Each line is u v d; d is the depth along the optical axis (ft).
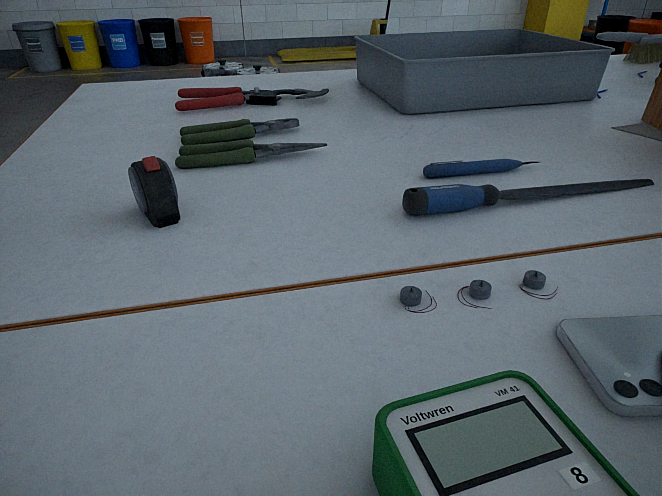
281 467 0.807
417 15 21.009
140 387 0.960
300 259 1.366
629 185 1.761
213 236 1.484
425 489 0.625
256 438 0.856
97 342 1.075
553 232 1.490
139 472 0.801
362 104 2.822
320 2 19.854
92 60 17.941
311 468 0.805
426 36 3.340
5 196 1.750
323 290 1.237
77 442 0.852
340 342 1.069
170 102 2.896
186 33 18.149
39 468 0.808
